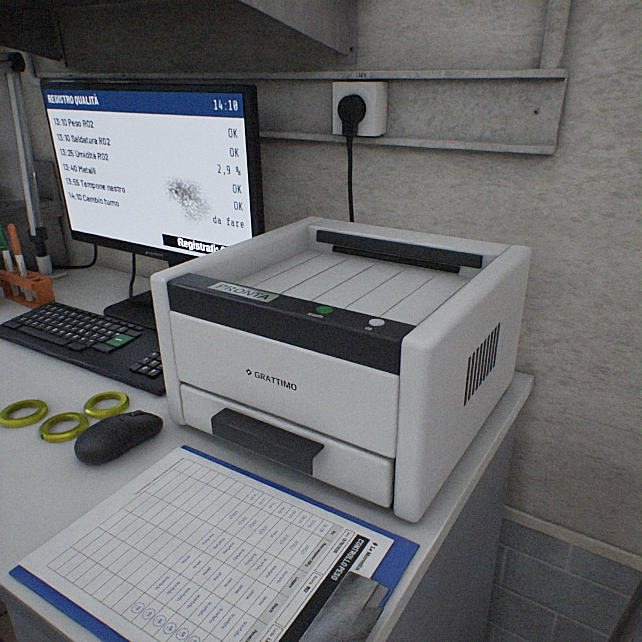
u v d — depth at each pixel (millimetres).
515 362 884
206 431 709
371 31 823
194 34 994
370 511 605
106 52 1124
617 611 937
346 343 541
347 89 819
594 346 810
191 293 637
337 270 795
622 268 754
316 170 957
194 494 625
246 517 592
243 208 885
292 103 923
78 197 1104
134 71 1102
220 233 932
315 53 883
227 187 888
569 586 971
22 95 1201
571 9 684
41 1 1030
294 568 531
